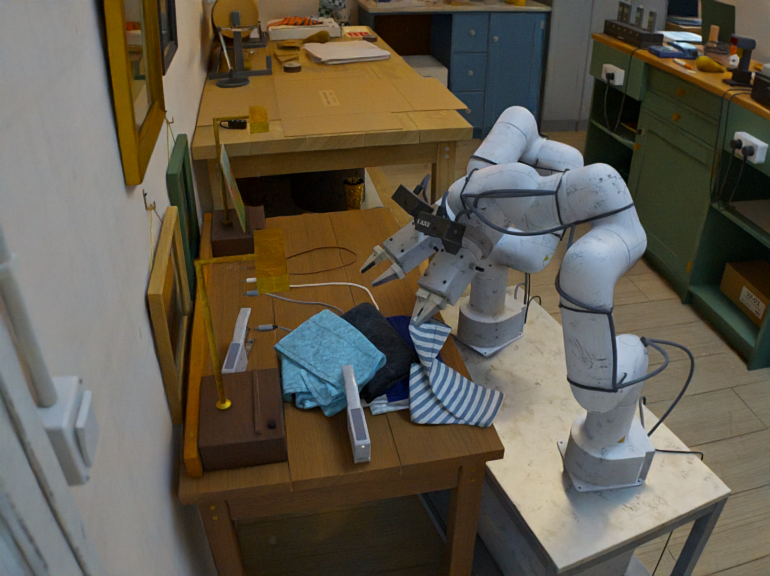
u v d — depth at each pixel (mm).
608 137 3389
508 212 1027
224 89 2251
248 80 2316
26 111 513
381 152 1902
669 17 4589
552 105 4497
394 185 3753
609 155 3448
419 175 3885
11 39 479
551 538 1035
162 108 1157
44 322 523
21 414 405
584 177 935
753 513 1747
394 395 1086
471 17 3984
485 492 1444
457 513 1110
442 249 1103
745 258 2635
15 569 401
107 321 733
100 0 794
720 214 2483
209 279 1398
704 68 2445
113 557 626
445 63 4234
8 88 472
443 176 1977
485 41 4084
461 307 1483
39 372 463
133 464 771
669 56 2640
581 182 937
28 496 409
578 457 1120
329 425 1059
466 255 1072
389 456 1002
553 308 2669
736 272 2496
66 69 635
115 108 863
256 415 985
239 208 1527
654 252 2875
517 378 1387
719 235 2538
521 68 4233
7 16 469
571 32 4239
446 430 1050
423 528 1742
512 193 991
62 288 581
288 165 1864
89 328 656
